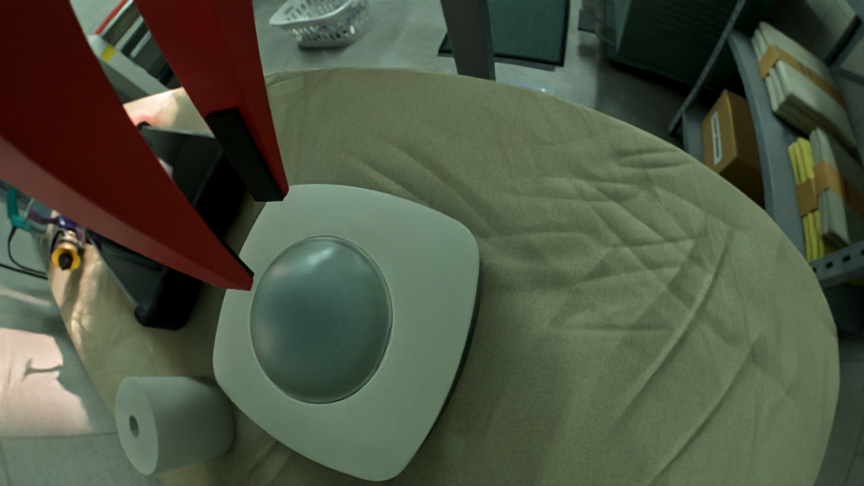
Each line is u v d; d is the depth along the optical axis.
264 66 1.698
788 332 0.092
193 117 0.254
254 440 0.155
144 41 1.444
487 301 0.142
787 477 0.068
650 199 0.131
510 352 0.134
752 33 0.507
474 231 0.151
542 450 0.120
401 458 0.104
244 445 0.156
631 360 0.119
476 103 0.169
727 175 0.631
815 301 0.087
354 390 0.111
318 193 0.139
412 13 1.464
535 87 1.138
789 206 0.333
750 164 0.537
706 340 0.109
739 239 0.112
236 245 0.190
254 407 0.122
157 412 0.113
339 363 0.109
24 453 0.121
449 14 0.647
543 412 0.124
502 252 0.146
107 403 0.206
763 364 0.094
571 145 0.149
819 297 0.086
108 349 0.218
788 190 0.338
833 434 0.206
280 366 0.115
